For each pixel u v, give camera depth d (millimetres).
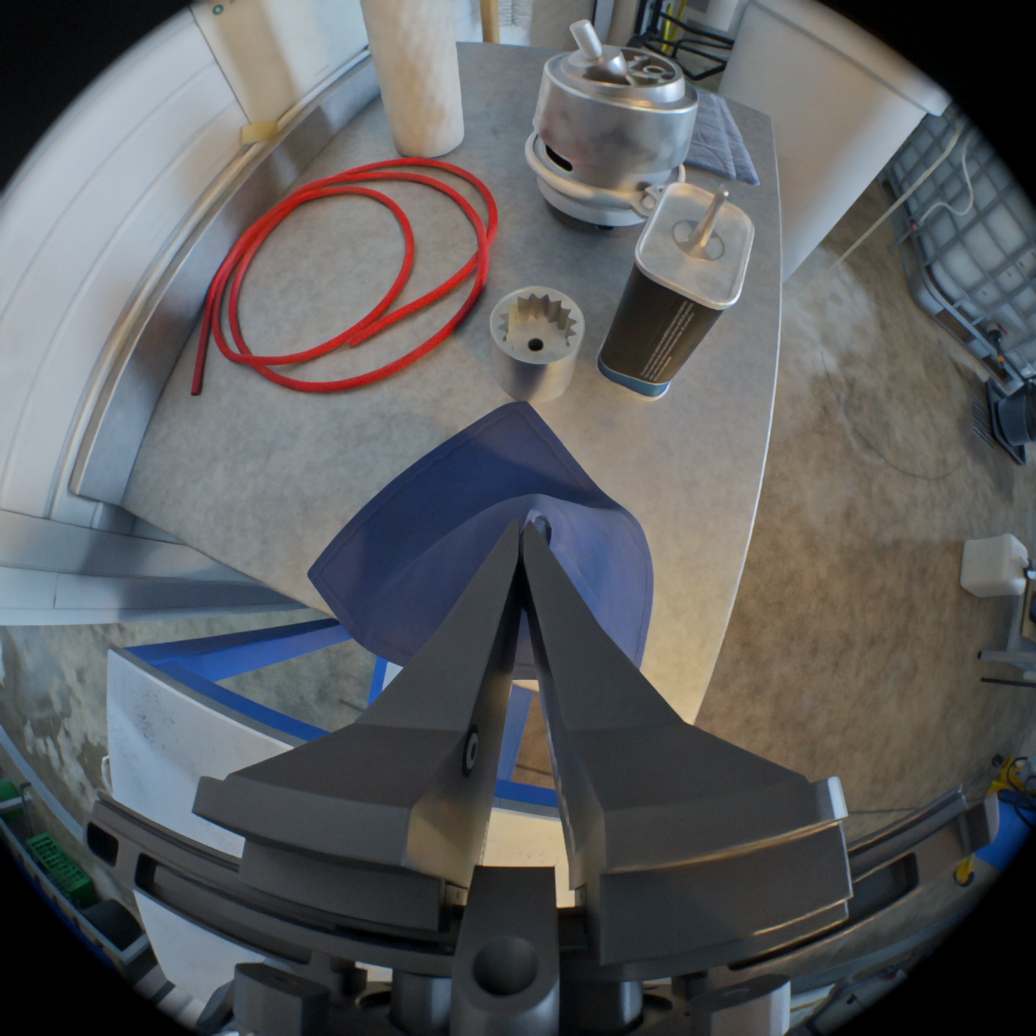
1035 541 1115
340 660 1068
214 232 243
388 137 302
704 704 1054
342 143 302
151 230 195
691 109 163
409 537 248
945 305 1131
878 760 1009
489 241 273
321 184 282
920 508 1132
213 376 266
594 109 167
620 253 279
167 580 347
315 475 256
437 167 291
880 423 1172
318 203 289
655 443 259
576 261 278
